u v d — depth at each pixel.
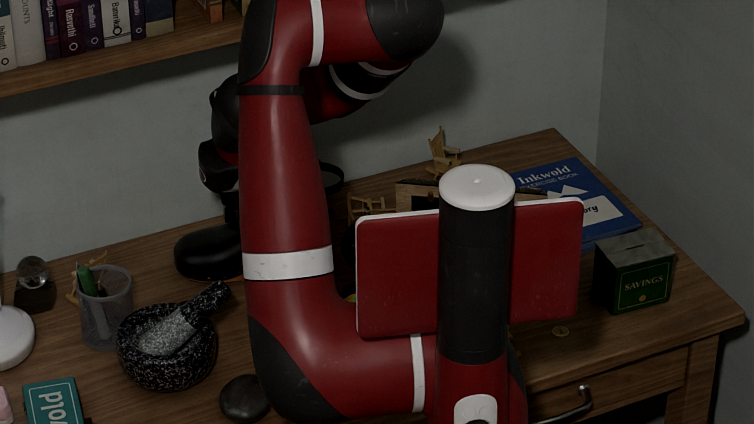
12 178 2.670
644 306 2.664
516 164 2.989
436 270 1.988
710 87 2.787
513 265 2.002
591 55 3.062
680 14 2.813
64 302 2.671
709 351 2.710
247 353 2.575
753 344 2.856
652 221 2.856
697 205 2.912
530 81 3.030
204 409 2.473
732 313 2.656
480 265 1.926
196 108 2.756
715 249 2.893
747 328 2.861
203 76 2.731
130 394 2.498
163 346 2.492
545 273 2.016
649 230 2.675
